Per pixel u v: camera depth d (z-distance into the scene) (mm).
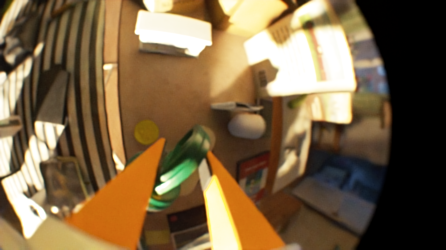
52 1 113
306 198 1203
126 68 220
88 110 164
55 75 136
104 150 179
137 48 219
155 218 267
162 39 175
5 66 92
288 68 169
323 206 853
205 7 232
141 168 51
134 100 230
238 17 170
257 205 323
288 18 120
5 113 120
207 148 65
